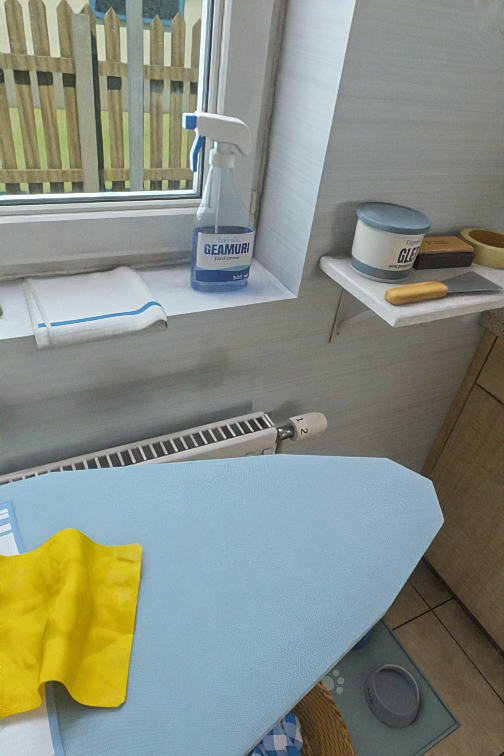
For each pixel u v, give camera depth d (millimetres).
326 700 1088
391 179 765
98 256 770
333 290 844
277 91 760
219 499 563
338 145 689
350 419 1095
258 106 749
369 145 712
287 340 863
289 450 1056
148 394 790
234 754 378
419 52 664
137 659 419
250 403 914
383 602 490
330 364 954
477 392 1188
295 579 496
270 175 820
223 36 681
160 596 465
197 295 781
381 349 1000
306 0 664
